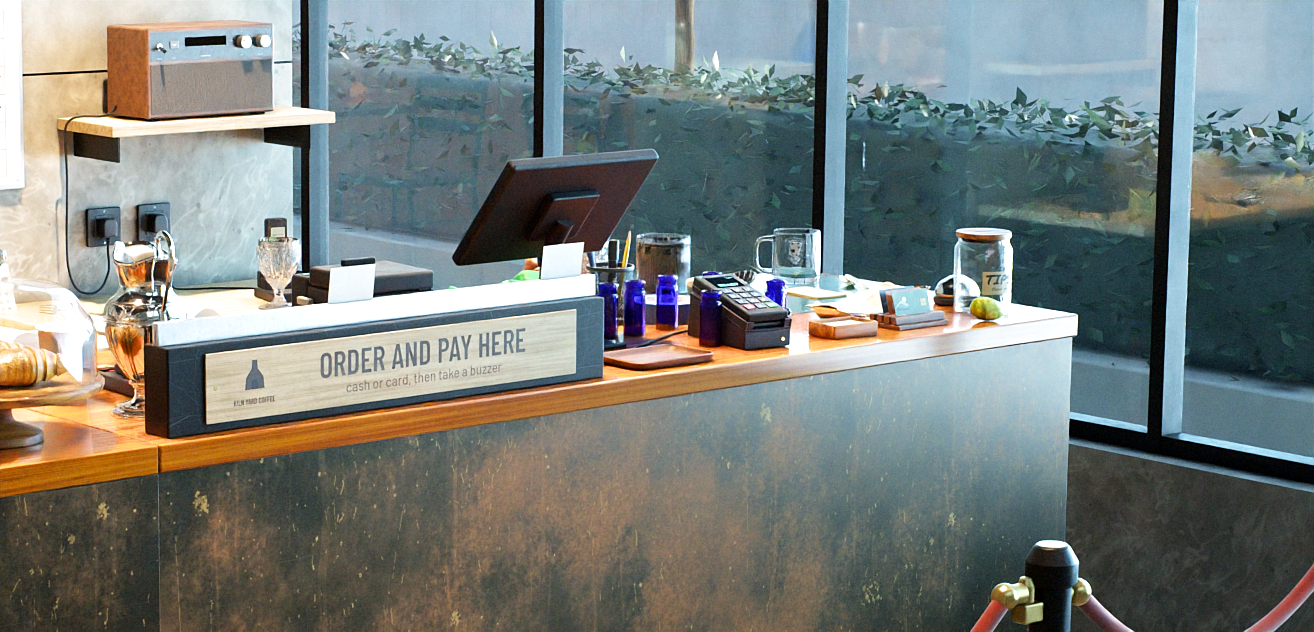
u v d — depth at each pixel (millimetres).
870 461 5259
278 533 4461
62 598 4220
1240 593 6671
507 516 4742
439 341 4624
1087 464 6952
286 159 7251
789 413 5116
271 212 7241
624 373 4895
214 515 4383
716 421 5009
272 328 4453
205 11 7052
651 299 5443
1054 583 3745
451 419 4630
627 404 4876
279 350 4433
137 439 4336
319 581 4520
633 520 4916
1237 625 6685
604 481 4864
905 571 5351
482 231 5019
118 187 6958
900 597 5351
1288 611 4090
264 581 4455
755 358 5048
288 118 6971
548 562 4808
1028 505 5544
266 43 6927
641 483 4917
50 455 4214
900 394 5287
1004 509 5503
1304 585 4114
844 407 5201
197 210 7105
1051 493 5582
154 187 7021
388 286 4905
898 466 5307
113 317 4446
